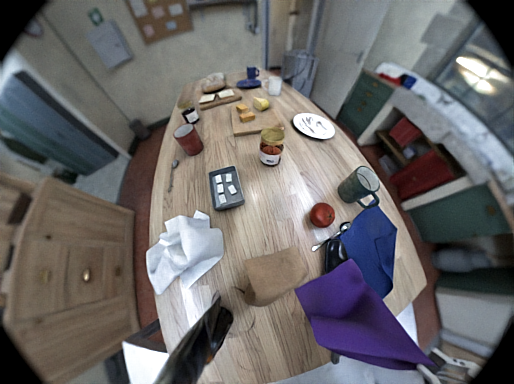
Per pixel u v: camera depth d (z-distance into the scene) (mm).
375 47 798
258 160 379
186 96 675
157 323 364
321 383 155
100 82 768
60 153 843
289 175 352
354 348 76
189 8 564
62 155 885
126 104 1219
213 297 224
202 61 1180
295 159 378
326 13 731
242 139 424
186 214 311
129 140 1476
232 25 855
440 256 609
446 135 424
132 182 1303
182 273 244
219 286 236
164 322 188
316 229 284
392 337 62
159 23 586
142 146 1623
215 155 396
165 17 557
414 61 520
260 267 231
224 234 288
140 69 933
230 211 312
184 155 407
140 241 975
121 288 629
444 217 560
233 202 291
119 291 600
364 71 883
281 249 269
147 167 1396
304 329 185
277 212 307
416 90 666
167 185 354
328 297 204
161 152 426
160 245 264
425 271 673
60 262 281
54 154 779
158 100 1428
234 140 424
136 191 1236
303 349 163
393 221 274
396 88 664
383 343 60
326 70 1350
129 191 1243
